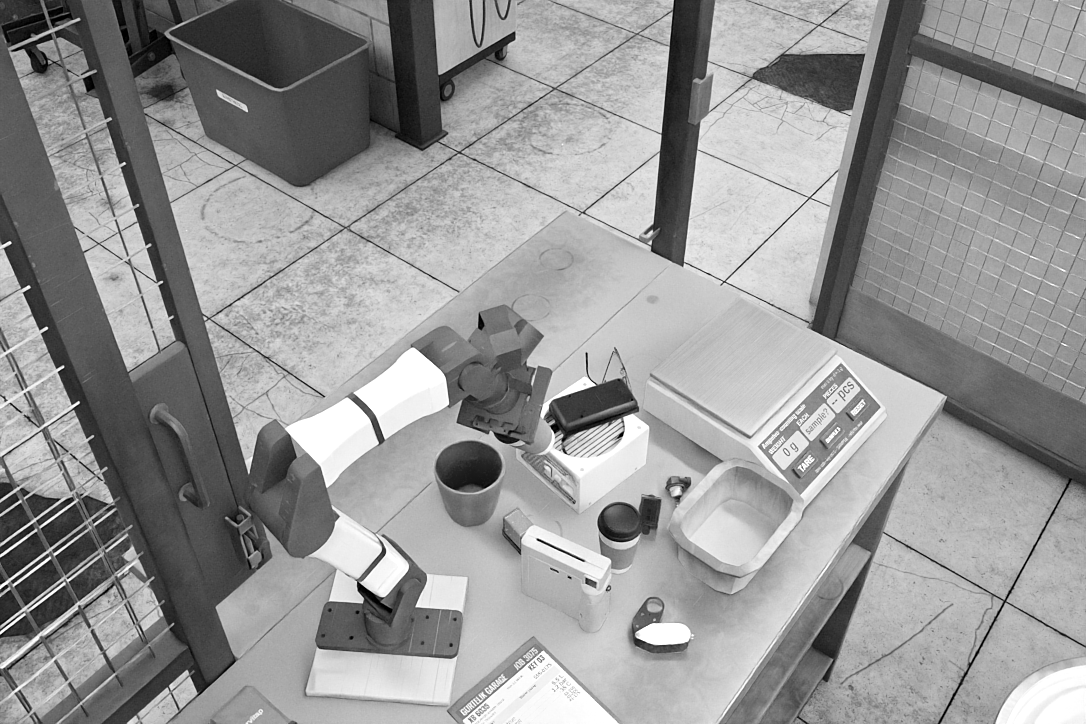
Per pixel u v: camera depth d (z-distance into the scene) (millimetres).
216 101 3873
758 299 3464
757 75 4498
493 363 1274
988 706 2456
